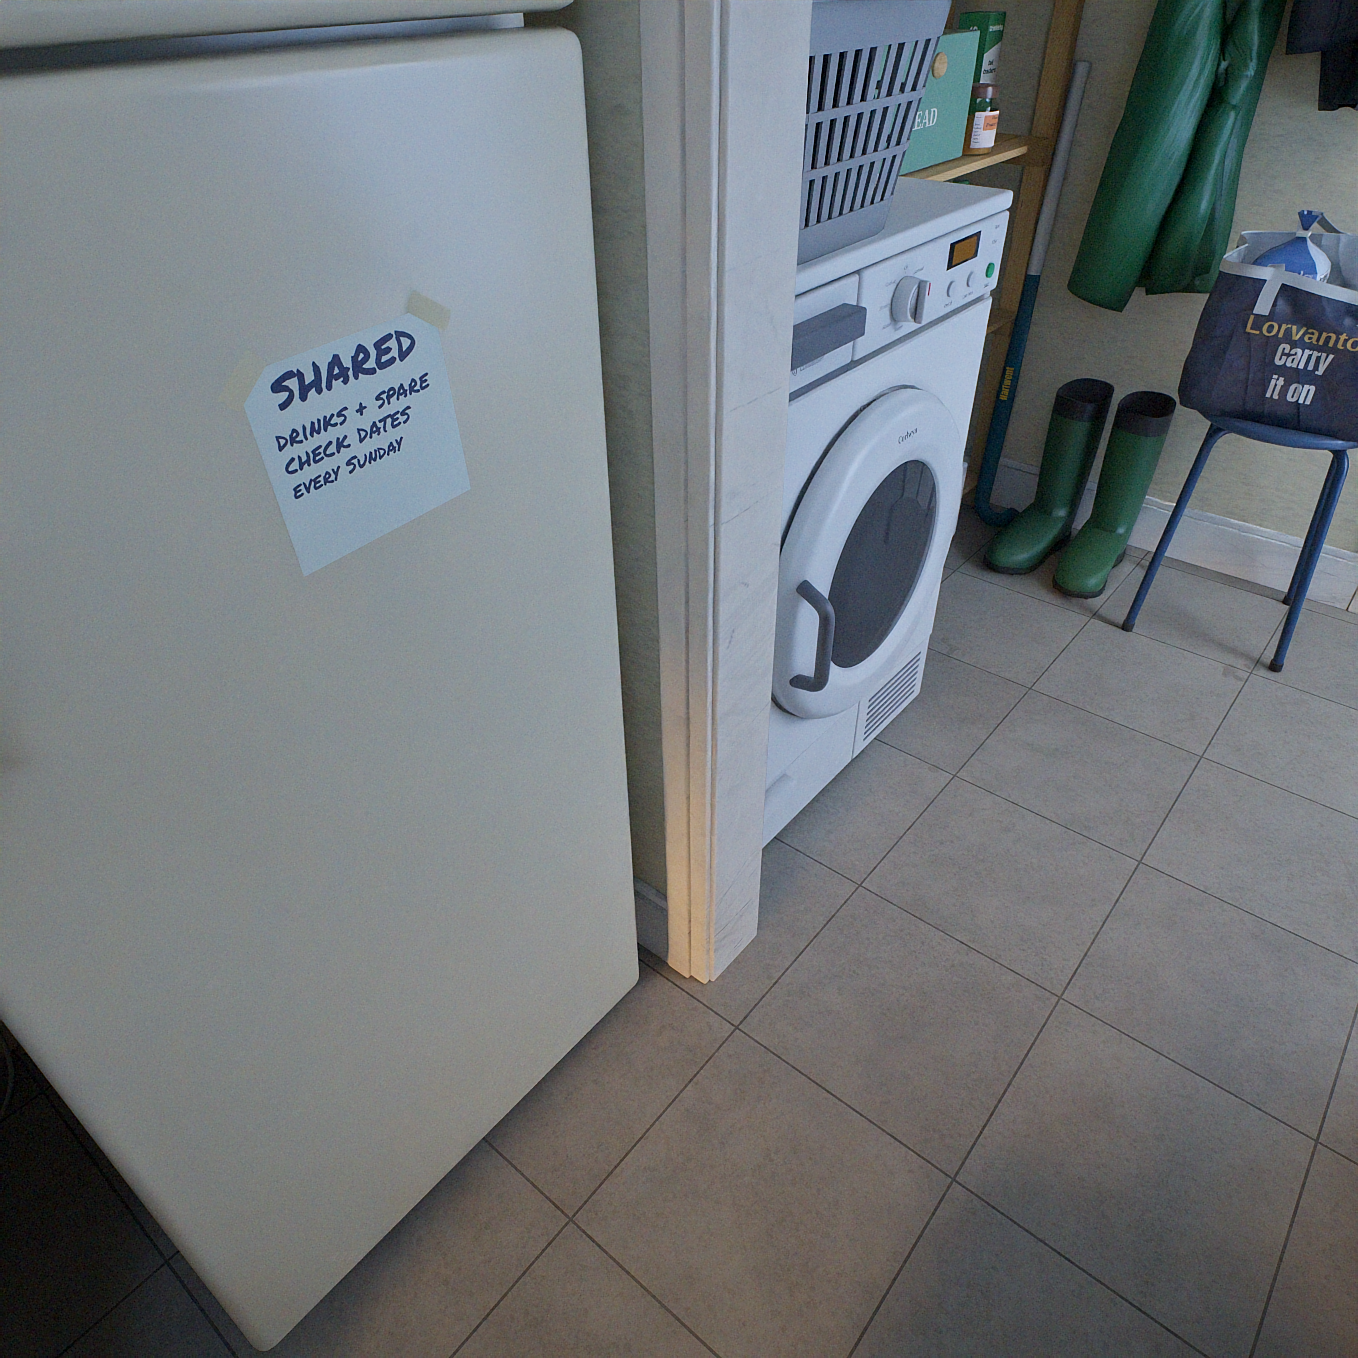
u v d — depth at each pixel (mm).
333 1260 935
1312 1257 1013
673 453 840
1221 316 1572
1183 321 1931
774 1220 1050
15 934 553
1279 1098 1152
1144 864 1446
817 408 1074
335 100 512
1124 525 2050
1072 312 2058
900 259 1083
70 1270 1020
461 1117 1018
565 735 898
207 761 608
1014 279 2044
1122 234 1723
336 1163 877
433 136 563
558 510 771
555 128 628
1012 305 2073
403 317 593
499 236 626
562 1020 1110
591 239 690
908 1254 1021
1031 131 1889
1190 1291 989
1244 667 1832
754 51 669
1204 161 1640
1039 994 1270
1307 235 1543
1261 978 1285
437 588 702
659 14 650
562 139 635
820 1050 1211
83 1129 1143
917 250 1107
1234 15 1560
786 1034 1229
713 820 1105
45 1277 1015
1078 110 1848
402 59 533
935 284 1171
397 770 743
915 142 1551
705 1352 952
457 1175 1094
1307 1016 1239
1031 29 1857
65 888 566
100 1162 1111
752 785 1144
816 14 793
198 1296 999
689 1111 1150
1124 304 1806
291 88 492
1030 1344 954
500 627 771
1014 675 1823
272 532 581
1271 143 1707
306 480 585
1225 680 1801
